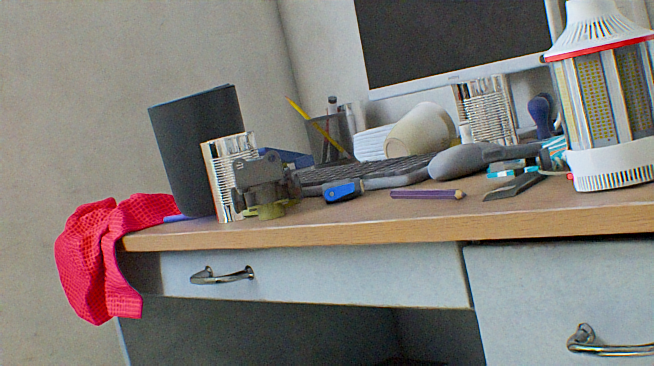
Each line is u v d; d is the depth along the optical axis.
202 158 1.488
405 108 2.093
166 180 2.175
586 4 0.919
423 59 1.773
